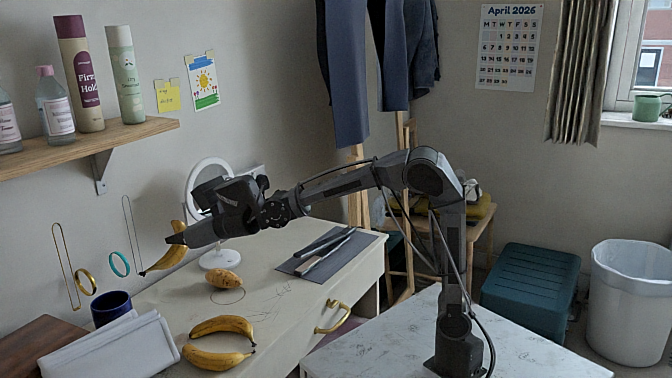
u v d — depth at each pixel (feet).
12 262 3.424
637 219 7.663
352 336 3.494
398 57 6.175
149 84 4.158
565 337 7.349
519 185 8.440
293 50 5.783
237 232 3.098
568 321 7.357
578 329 7.507
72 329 3.329
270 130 5.643
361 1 5.444
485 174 8.687
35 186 3.479
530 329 7.046
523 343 3.352
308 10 5.915
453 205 2.687
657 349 6.606
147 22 4.051
